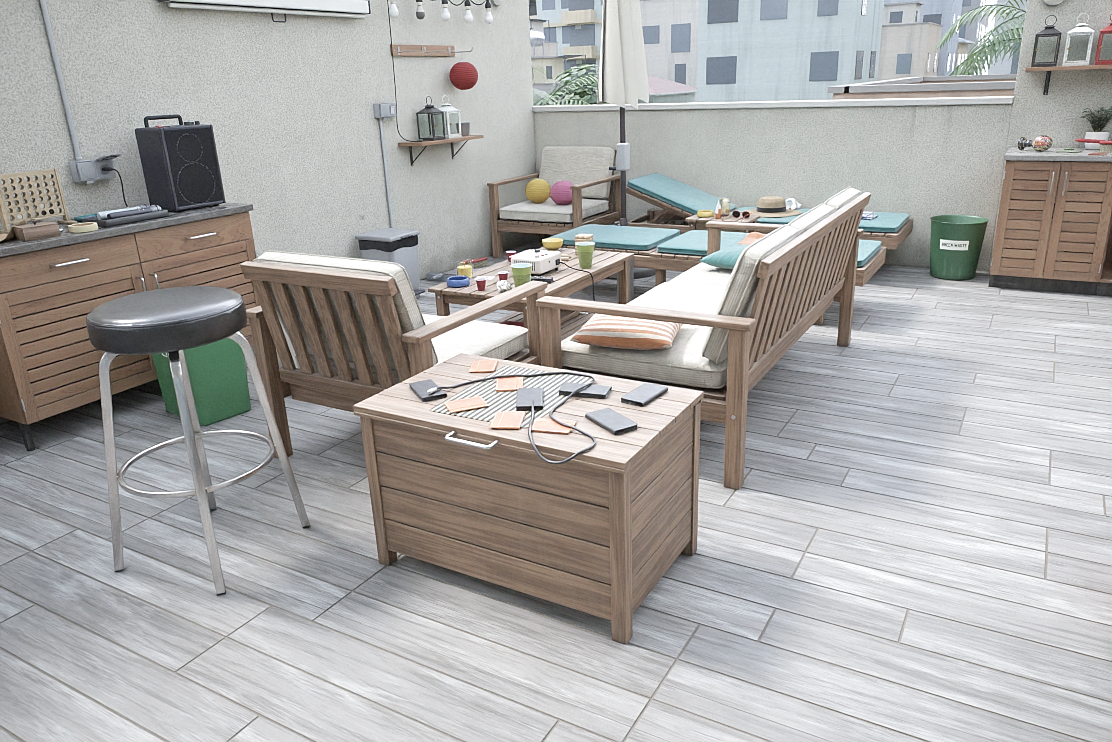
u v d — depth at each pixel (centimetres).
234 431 259.1
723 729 173.7
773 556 234.8
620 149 551.7
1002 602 210.9
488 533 213.2
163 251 357.3
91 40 362.6
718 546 240.8
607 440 194.0
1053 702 177.5
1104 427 308.6
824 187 579.7
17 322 309.9
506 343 309.8
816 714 176.7
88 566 243.1
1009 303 470.7
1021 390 345.9
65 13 351.7
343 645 204.4
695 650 197.7
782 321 301.5
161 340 208.2
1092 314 444.6
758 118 587.6
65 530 263.9
